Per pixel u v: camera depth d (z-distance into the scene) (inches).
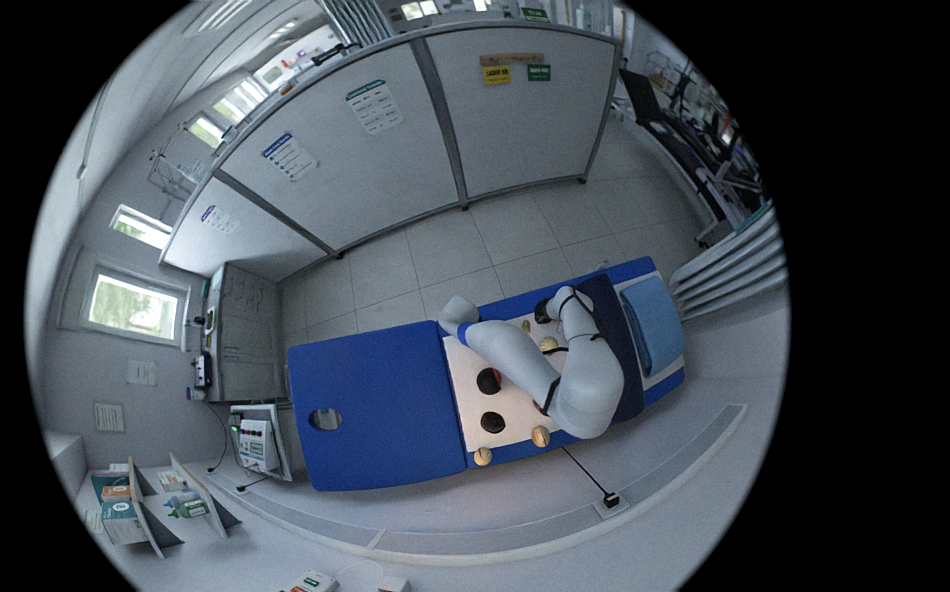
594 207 50.43
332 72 19.46
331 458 29.50
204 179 28.45
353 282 75.66
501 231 60.98
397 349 34.67
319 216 56.09
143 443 23.25
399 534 17.49
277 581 8.02
